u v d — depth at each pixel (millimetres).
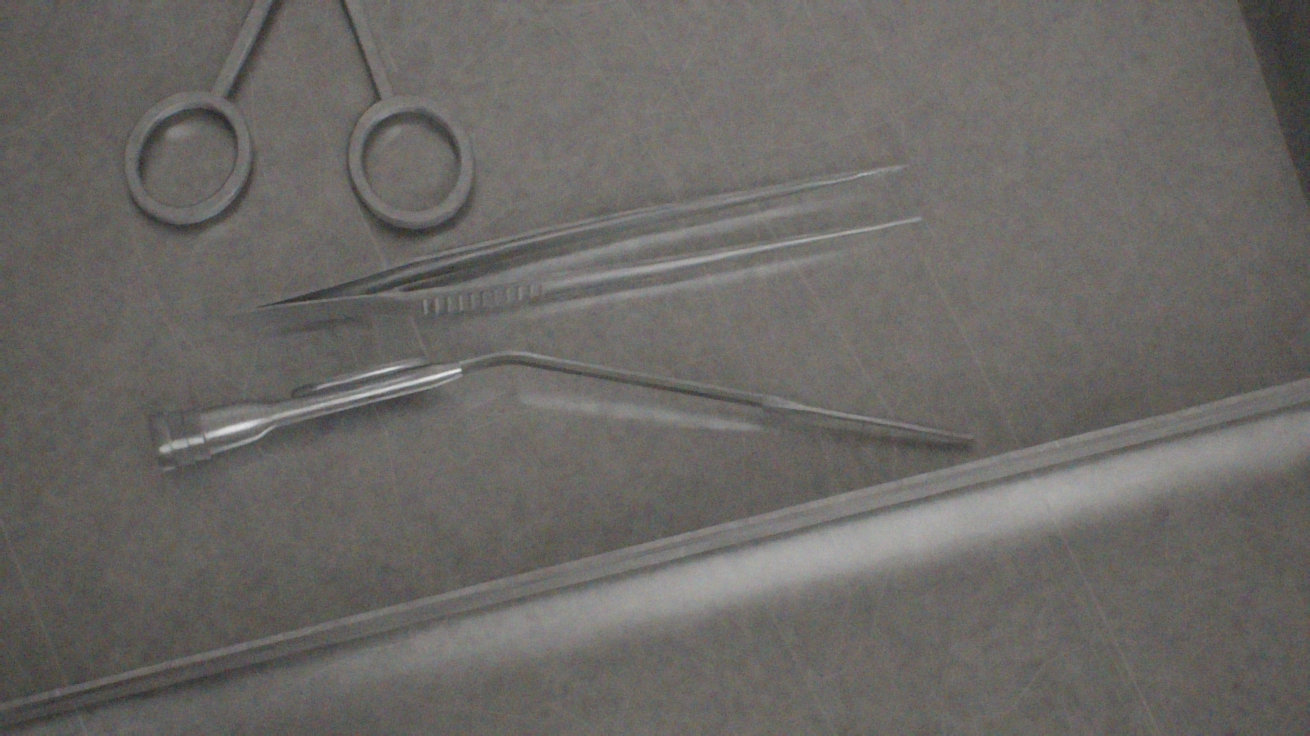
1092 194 628
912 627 603
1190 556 606
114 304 622
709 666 601
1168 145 631
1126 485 611
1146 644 601
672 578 606
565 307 622
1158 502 610
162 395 617
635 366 618
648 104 634
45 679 600
